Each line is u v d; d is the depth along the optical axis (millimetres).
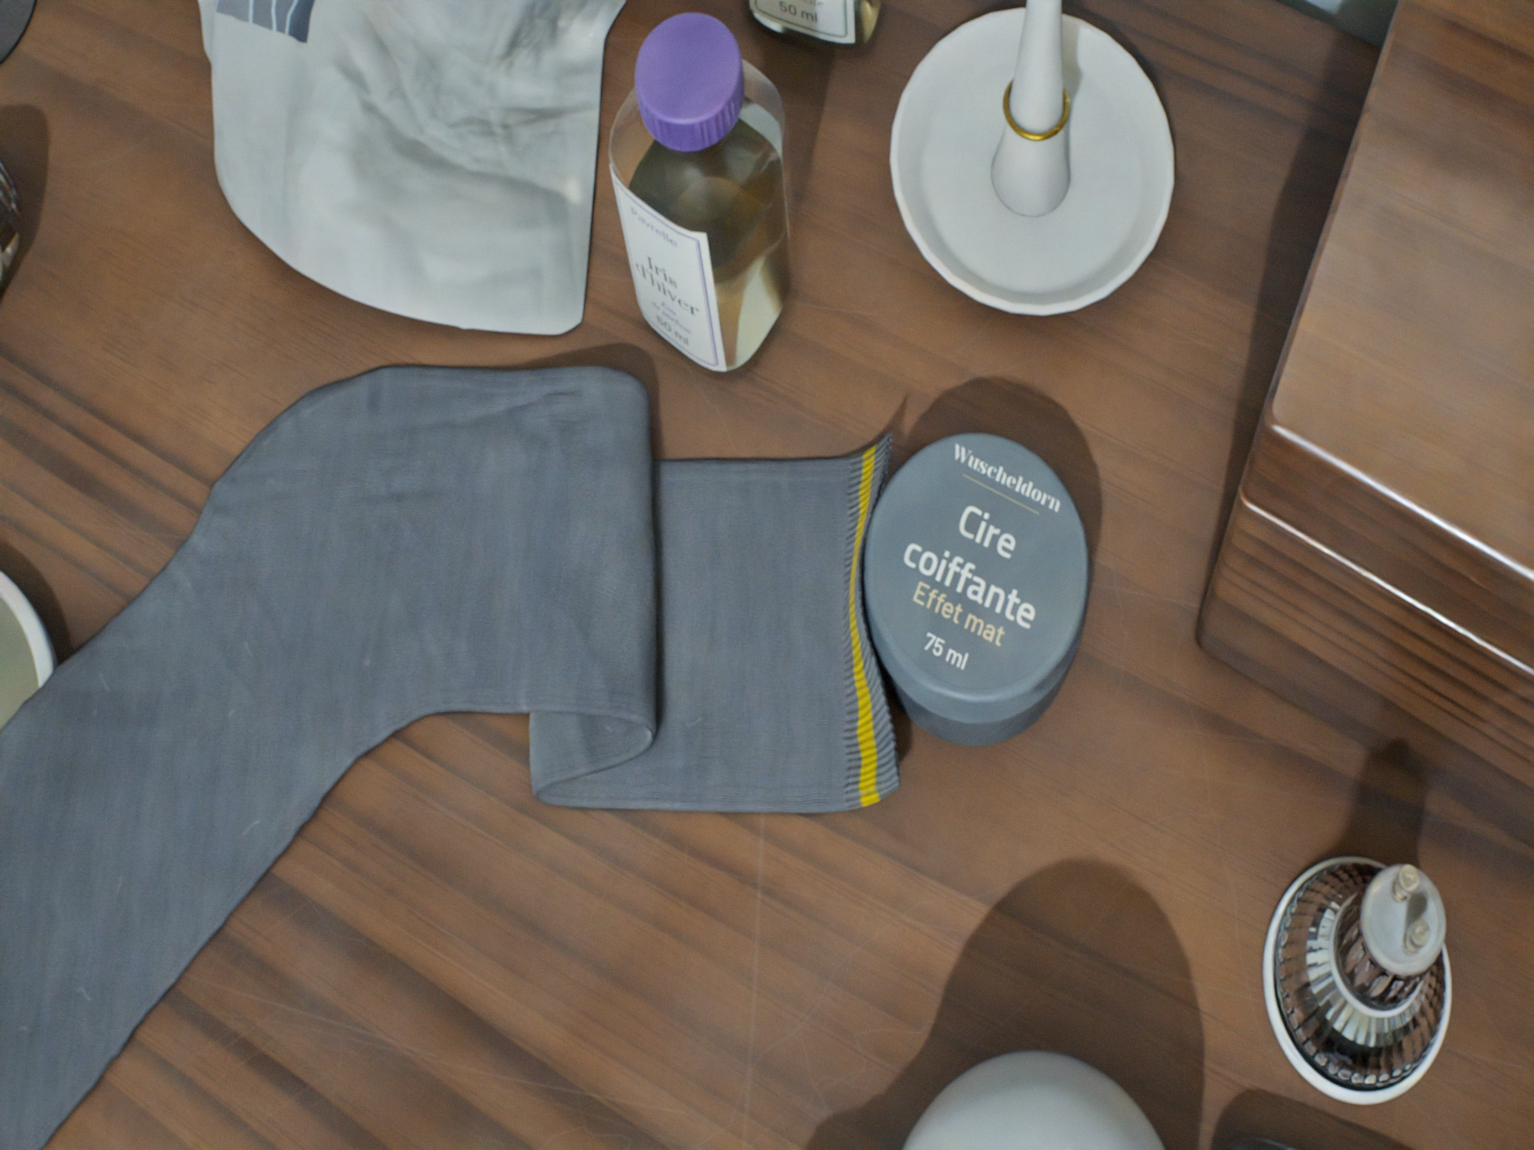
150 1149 475
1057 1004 467
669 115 463
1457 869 468
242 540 538
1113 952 470
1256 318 535
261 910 497
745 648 510
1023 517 482
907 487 489
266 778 509
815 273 555
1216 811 481
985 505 485
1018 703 471
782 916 483
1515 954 458
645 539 513
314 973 489
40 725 510
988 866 482
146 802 510
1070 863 480
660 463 534
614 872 492
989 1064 407
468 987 484
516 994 482
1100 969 469
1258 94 564
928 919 478
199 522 543
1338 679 463
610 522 512
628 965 482
